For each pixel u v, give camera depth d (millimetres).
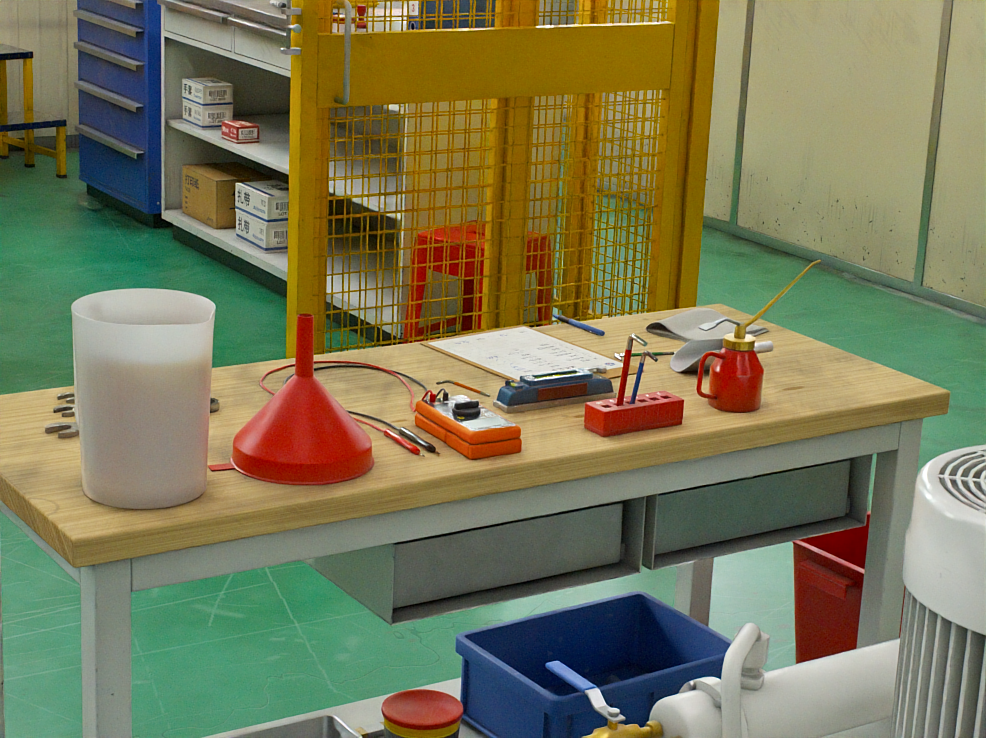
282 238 7012
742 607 4496
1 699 3097
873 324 6892
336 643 4216
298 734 3330
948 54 7038
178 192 7595
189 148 7571
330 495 2704
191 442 2626
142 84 7633
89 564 2534
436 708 3267
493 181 5440
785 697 2341
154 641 4185
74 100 9210
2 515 4825
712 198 8228
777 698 2336
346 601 4428
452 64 5169
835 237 7634
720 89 8104
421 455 2875
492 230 5394
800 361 3428
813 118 7660
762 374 3140
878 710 2416
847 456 3241
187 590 4446
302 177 5020
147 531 2565
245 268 7119
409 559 2892
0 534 4709
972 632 2000
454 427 2894
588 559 3075
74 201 8167
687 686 2335
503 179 5452
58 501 2635
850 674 2399
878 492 3353
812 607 3798
